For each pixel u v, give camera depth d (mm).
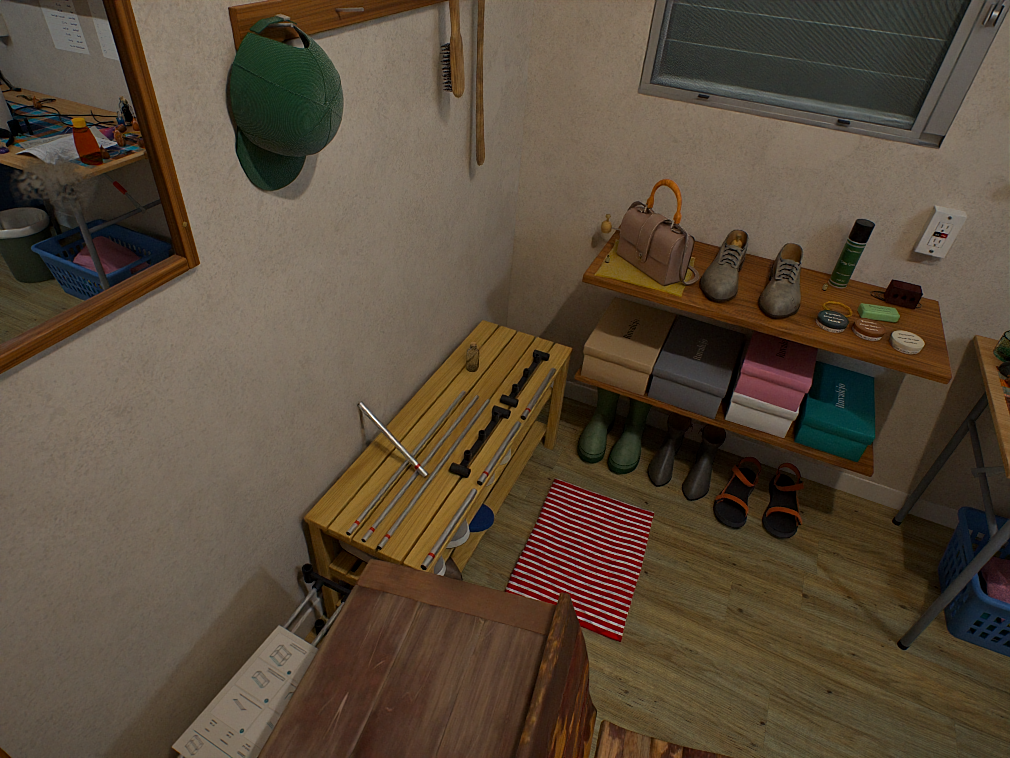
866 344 1610
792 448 1885
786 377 1783
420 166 1530
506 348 2078
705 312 1704
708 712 1652
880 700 1706
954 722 1673
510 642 1025
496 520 2092
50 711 1005
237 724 1287
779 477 2288
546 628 1043
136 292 888
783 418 1867
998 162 1579
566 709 1000
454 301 1979
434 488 1594
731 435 2372
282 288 1202
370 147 1319
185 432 1086
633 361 1955
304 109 945
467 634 1039
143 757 1260
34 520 874
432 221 1676
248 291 1120
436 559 1435
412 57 1357
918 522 2204
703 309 1701
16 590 882
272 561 1474
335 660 1011
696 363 1965
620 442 2299
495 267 2217
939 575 2025
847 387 1943
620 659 1748
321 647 1030
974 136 1570
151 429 1015
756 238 1933
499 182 2011
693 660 1760
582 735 1167
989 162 1586
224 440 1186
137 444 998
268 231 1119
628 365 1972
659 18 1722
